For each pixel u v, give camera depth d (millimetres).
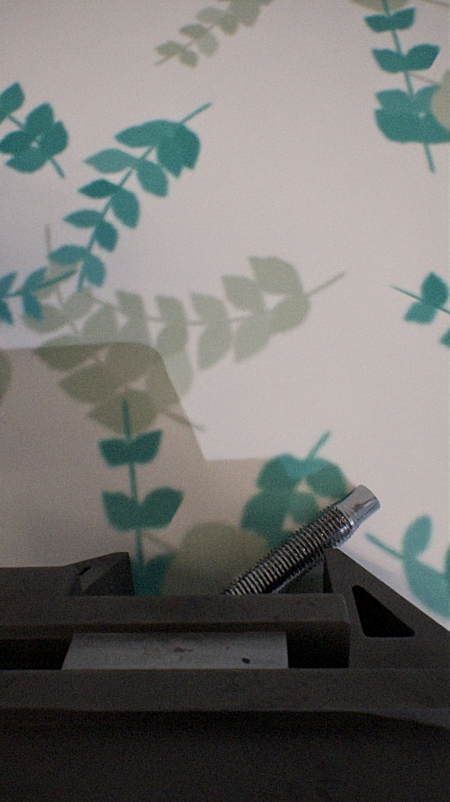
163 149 212
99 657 97
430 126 208
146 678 89
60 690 88
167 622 100
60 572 114
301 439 179
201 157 210
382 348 186
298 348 187
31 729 86
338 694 84
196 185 207
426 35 220
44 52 228
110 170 211
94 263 200
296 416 181
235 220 202
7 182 212
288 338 188
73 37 230
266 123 213
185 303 194
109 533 174
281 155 208
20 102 222
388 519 171
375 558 168
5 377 190
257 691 86
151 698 86
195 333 191
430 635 124
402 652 120
